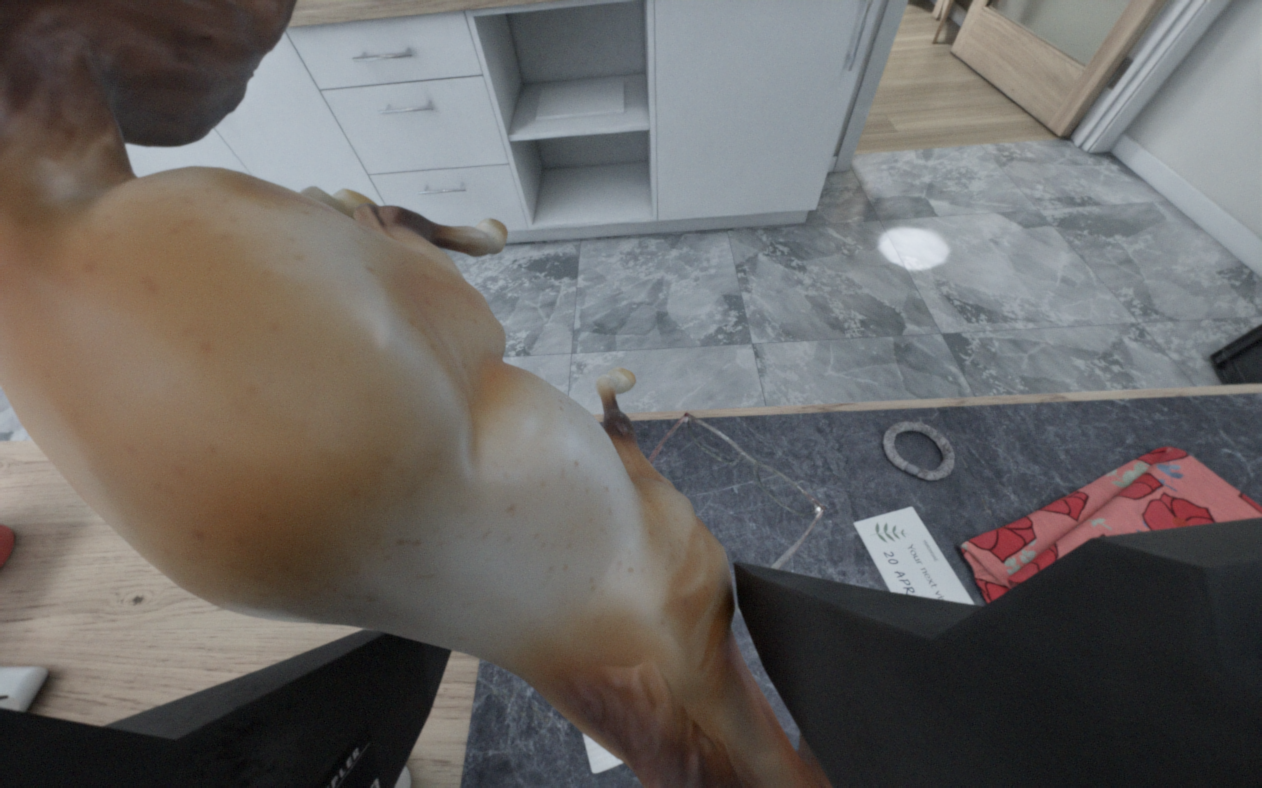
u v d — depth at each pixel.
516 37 1.533
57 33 0.051
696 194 1.596
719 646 0.083
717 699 0.077
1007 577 0.343
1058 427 0.415
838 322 1.470
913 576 0.351
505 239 0.147
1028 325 1.406
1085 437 0.407
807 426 0.434
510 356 1.491
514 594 0.064
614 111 1.459
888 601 0.061
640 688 0.070
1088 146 1.889
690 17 1.176
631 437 0.138
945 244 1.642
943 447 0.405
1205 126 1.576
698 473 0.415
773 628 0.080
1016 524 0.358
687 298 1.583
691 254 1.715
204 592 0.051
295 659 0.064
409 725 0.076
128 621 0.379
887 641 0.053
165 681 0.351
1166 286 1.454
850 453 0.415
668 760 0.068
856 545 0.369
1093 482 0.382
